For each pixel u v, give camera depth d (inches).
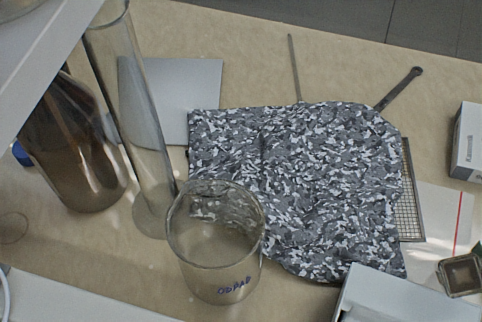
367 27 75.73
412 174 25.89
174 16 32.15
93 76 29.71
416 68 29.39
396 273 23.20
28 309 16.00
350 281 20.25
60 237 24.52
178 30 31.52
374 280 20.26
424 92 28.69
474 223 24.53
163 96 28.55
